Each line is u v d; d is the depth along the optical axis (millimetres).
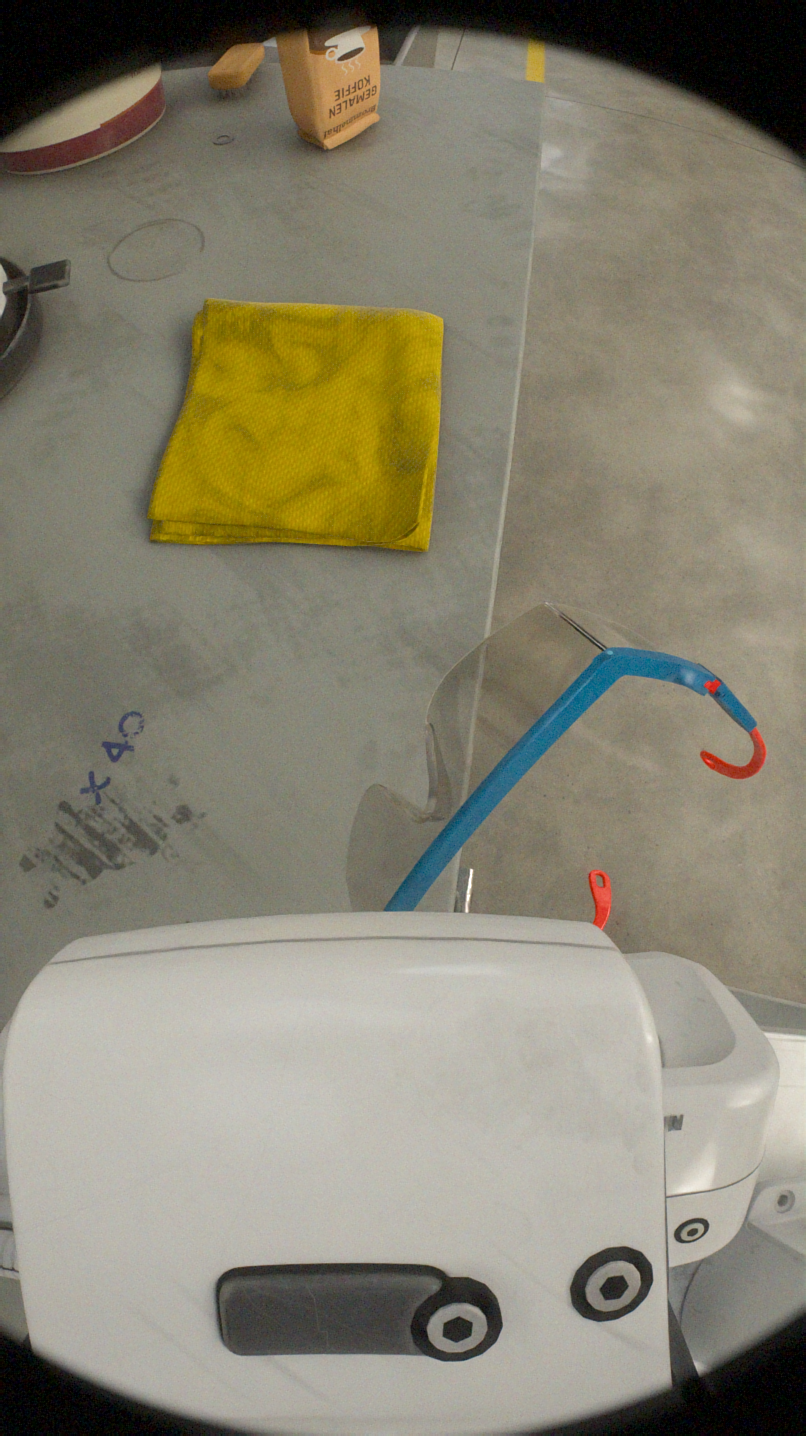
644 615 1335
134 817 322
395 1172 51
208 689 340
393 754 332
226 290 416
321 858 318
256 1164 51
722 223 1686
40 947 305
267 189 447
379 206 441
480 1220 51
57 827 320
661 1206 52
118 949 62
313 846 319
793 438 1467
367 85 424
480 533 366
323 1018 54
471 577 358
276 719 336
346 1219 51
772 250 1661
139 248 430
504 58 1962
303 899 312
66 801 324
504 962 58
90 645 346
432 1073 52
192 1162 51
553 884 1191
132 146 470
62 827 320
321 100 412
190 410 379
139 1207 51
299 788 327
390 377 381
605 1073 53
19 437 384
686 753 1258
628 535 1385
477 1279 50
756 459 1447
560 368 1507
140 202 445
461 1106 52
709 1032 139
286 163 457
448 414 388
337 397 381
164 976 57
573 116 1831
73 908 310
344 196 444
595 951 61
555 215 1667
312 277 419
